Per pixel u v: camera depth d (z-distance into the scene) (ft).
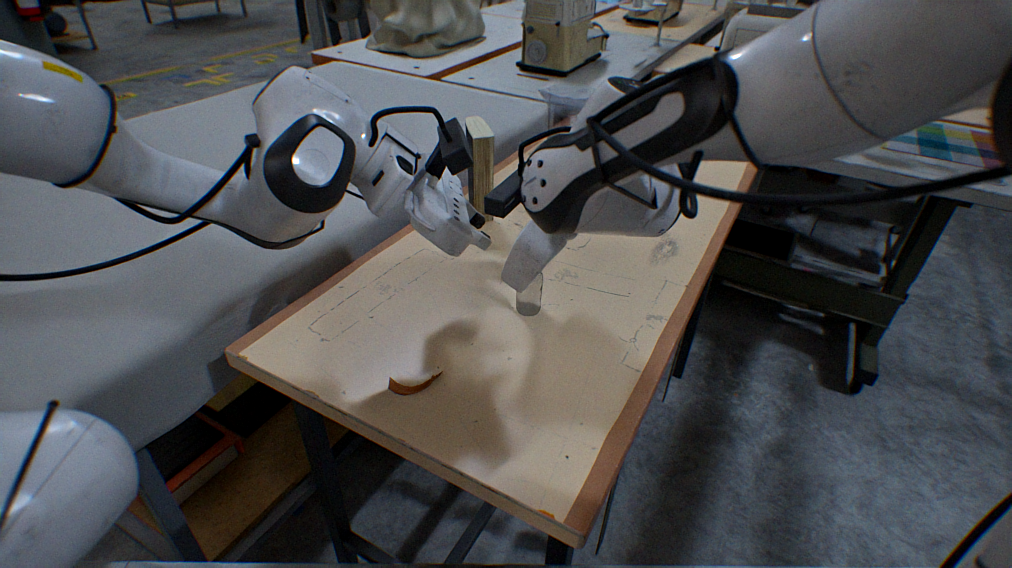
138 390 2.366
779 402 5.761
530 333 2.704
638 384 2.448
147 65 14.952
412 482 4.824
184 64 15.167
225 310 2.668
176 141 4.308
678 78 1.358
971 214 9.506
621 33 8.703
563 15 6.035
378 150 2.141
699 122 1.328
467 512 4.612
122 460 1.319
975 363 6.376
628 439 2.199
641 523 4.591
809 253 8.240
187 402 2.593
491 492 2.004
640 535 4.505
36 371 2.263
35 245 3.047
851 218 9.214
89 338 2.457
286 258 3.004
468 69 6.590
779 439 5.365
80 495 1.222
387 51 7.152
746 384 5.957
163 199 1.961
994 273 7.981
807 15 1.228
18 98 1.440
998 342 6.703
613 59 7.262
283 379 2.393
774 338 6.603
